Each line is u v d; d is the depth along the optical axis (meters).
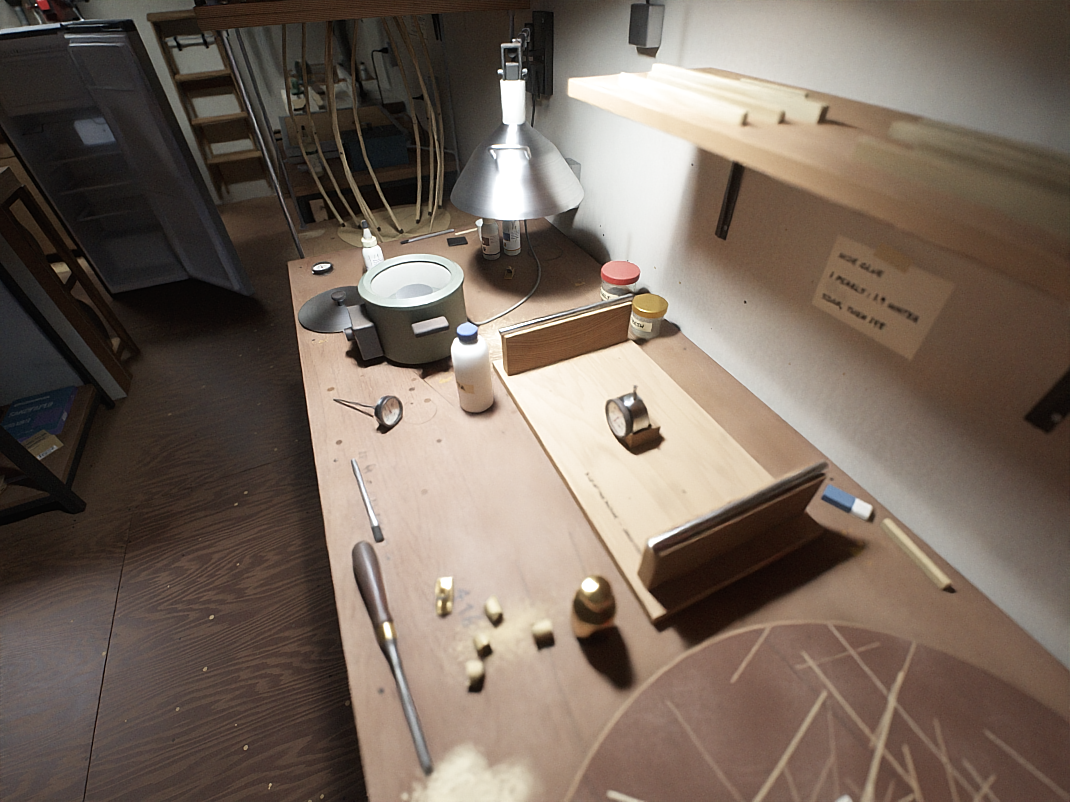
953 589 0.544
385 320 0.796
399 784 0.422
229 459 1.886
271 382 2.232
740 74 0.639
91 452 1.921
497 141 0.818
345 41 2.627
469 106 1.677
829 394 0.675
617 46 0.864
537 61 1.103
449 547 0.598
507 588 0.558
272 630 1.395
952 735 0.420
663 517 0.605
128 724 1.212
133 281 2.838
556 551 0.592
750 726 0.432
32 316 1.791
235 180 3.903
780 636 0.488
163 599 1.464
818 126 0.432
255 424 2.029
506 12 1.214
